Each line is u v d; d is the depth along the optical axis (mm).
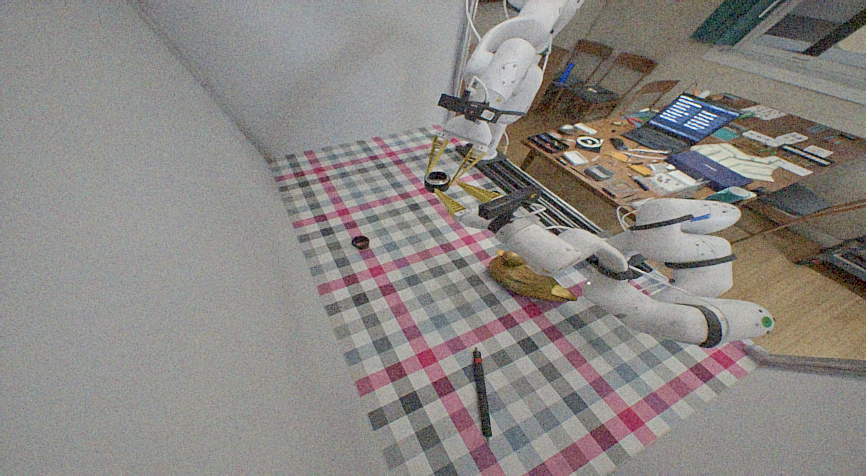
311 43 758
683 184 1101
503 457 493
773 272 1628
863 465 338
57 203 183
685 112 1233
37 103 212
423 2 769
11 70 206
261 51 730
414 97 1075
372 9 737
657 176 1132
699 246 468
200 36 653
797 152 1259
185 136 447
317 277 730
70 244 177
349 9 717
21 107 197
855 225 1616
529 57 400
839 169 1568
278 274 503
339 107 986
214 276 308
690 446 469
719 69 1790
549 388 567
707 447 454
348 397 496
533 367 593
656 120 1330
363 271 745
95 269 183
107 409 147
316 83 870
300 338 438
